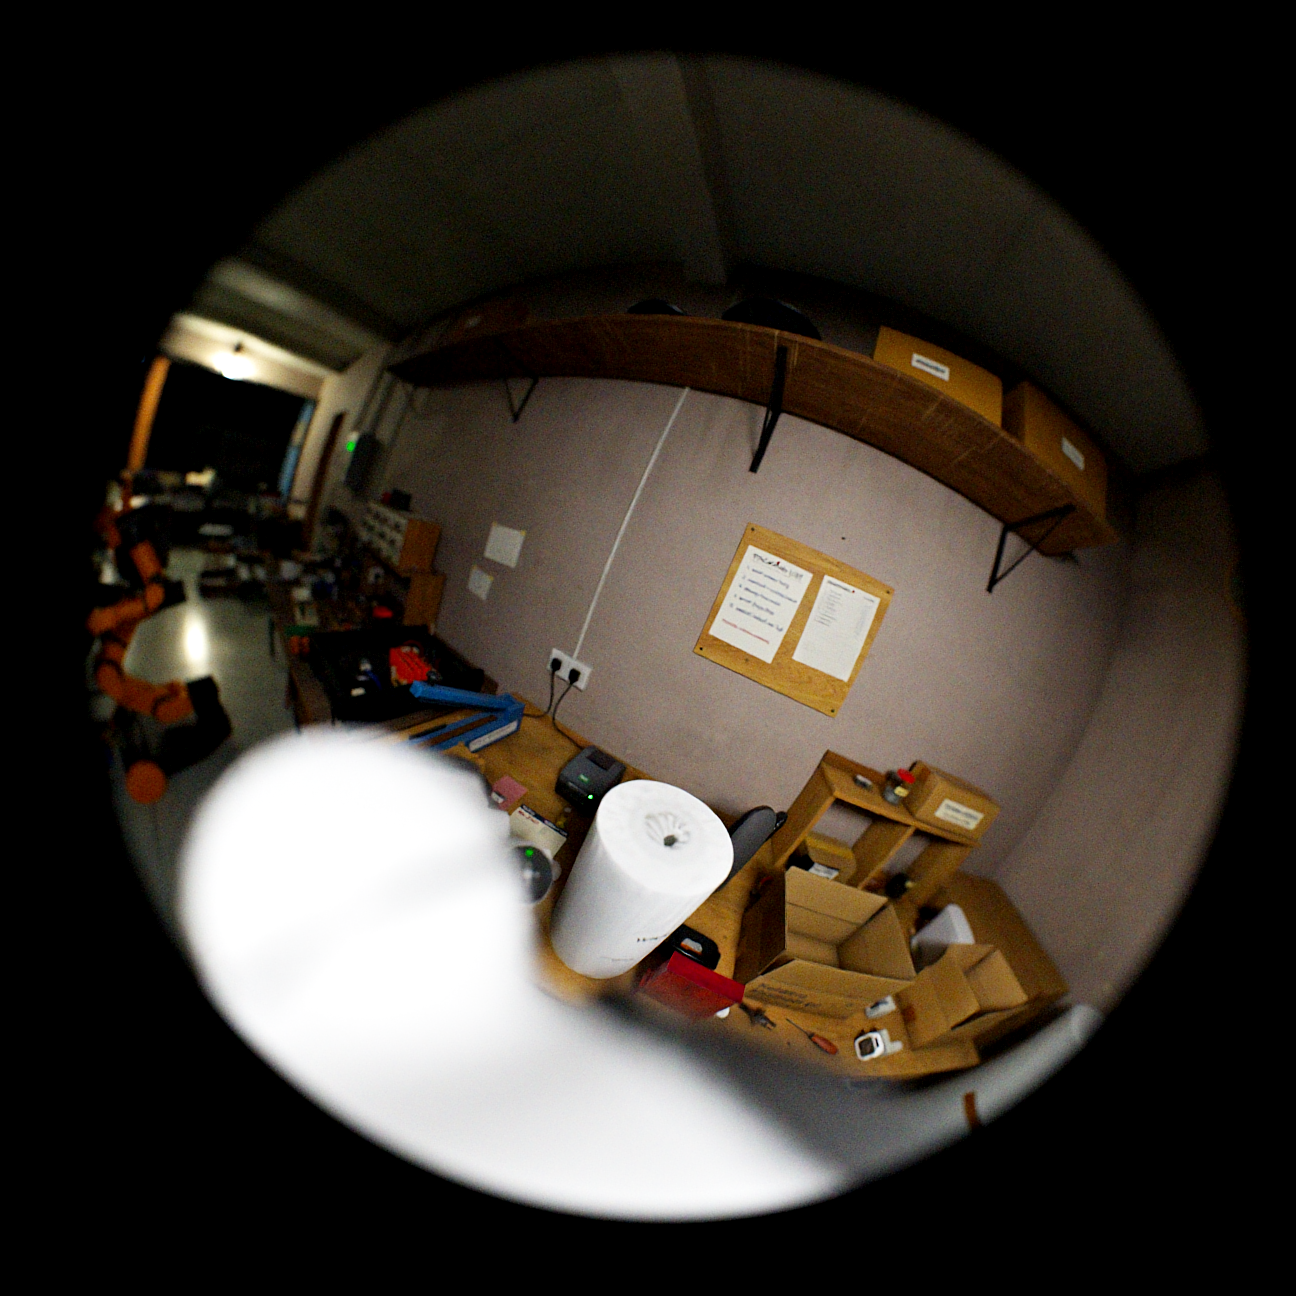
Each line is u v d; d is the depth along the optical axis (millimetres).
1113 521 410
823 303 718
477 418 1196
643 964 389
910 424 562
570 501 1066
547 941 373
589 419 1023
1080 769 488
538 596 1132
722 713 970
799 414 819
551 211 563
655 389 943
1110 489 392
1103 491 276
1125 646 403
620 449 998
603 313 969
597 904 298
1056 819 503
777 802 938
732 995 256
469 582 1241
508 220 586
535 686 1169
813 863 677
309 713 539
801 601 869
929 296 501
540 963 325
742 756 962
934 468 656
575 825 696
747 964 389
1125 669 388
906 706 800
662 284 881
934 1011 203
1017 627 652
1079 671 545
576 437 1043
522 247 790
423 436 1342
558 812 714
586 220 631
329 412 2174
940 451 576
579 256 875
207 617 785
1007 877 582
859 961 385
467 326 802
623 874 278
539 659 1152
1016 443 364
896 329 651
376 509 1099
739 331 542
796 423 826
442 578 1253
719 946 467
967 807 581
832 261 585
